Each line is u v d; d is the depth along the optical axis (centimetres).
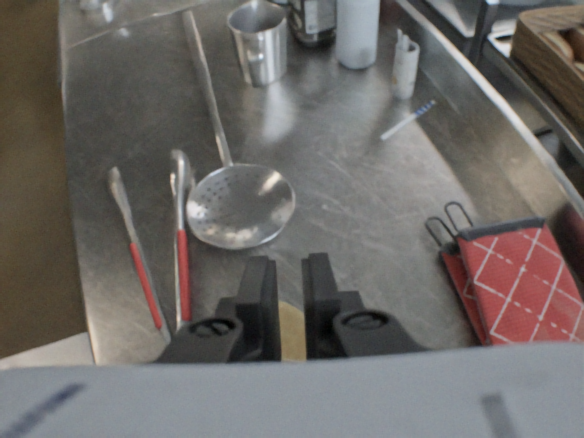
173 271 62.3
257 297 10.1
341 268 61.1
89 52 91.2
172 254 63.7
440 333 55.5
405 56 69.8
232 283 60.9
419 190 66.9
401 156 70.4
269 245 63.6
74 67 88.8
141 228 66.3
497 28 88.2
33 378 5.8
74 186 71.4
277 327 12.5
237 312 9.9
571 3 95.1
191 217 64.7
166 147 74.3
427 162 69.6
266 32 71.1
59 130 206.3
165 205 68.2
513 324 50.4
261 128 75.1
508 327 50.4
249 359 9.3
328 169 69.8
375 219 64.8
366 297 58.8
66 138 77.6
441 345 54.6
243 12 76.5
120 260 63.7
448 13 91.2
